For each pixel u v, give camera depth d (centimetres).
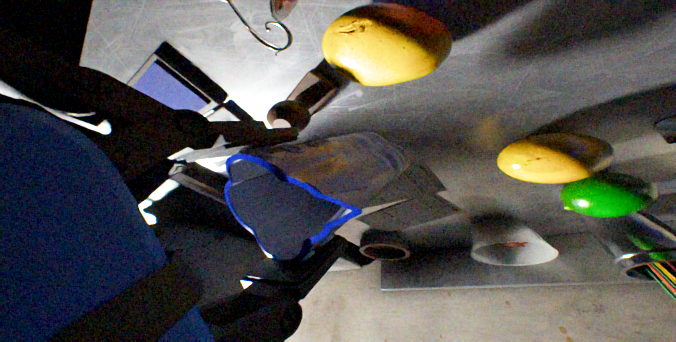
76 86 5.0
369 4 12.6
